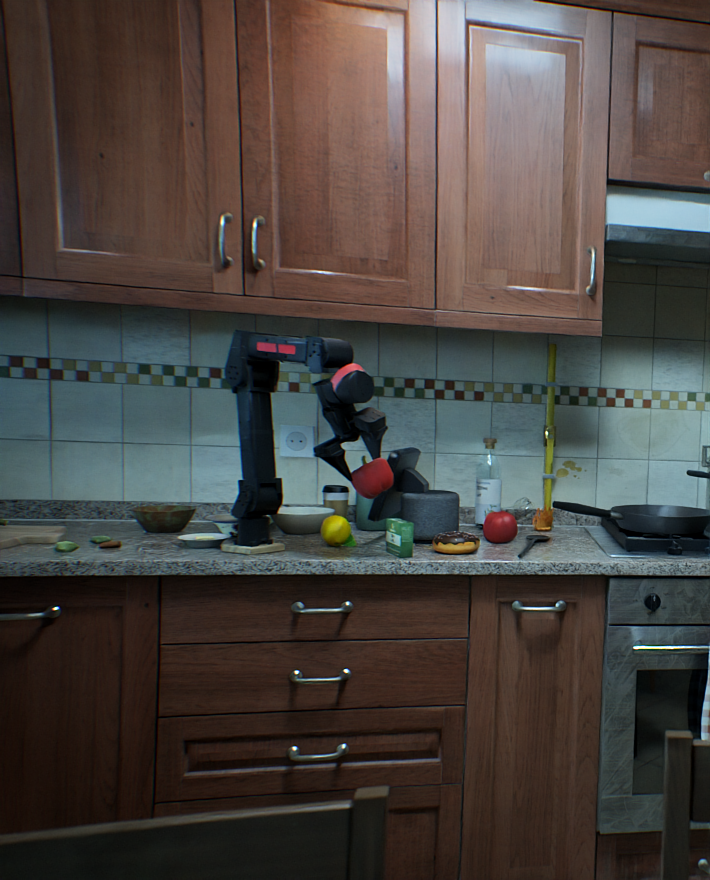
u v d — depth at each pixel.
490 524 2.120
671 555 2.023
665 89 2.145
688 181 2.173
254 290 2.013
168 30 1.945
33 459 2.255
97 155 1.940
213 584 1.814
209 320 2.298
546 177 2.111
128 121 1.945
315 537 2.125
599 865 2.018
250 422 1.856
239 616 1.829
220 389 2.316
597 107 2.118
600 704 1.986
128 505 2.288
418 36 2.033
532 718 1.961
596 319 2.160
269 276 2.016
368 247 2.050
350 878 0.728
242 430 1.866
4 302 2.217
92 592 1.776
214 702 1.835
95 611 1.787
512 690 1.949
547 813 1.986
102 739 1.807
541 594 1.940
